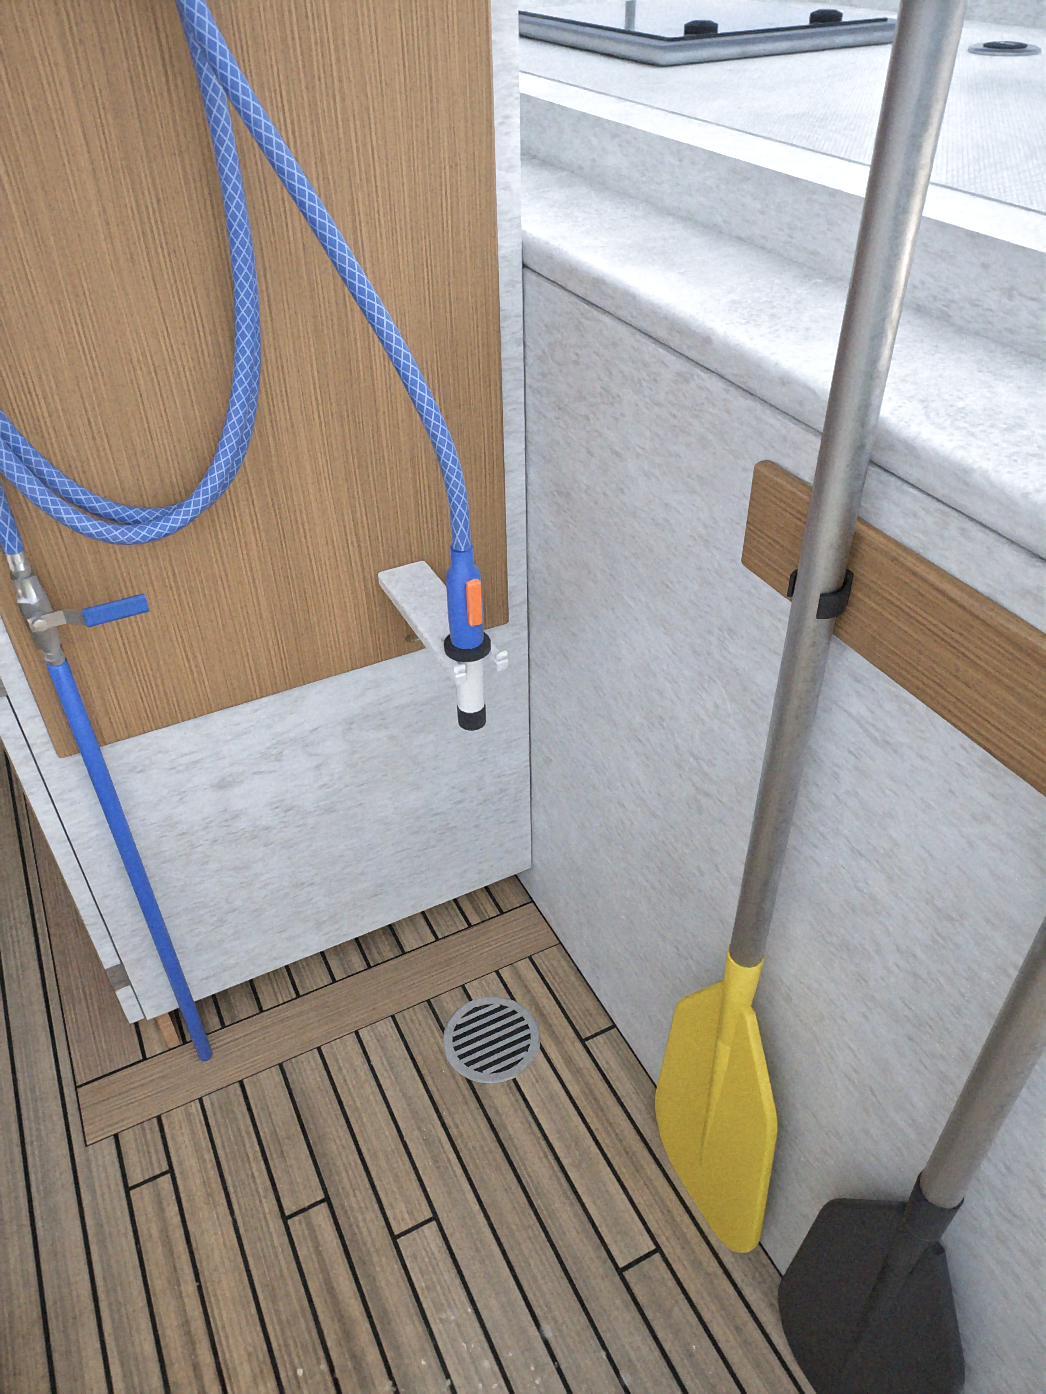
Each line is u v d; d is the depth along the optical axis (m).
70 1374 1.010
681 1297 1.052
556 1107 1.217
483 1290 1.061
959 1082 0.700
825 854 0.763
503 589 1.099
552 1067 1.258
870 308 0.506
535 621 1.142
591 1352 1.015
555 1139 1.186
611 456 0.875
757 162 0.833
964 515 0.556
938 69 0.442
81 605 0.892
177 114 0.720
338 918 1.295
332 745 1.129
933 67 0.441
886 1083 0.781
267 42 0.720
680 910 1.024
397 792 1.216
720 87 1.113
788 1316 0.985
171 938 1.183
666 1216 1.116
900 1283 0.771
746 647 0.776
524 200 0.993
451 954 1.393
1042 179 0.762
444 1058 1.271
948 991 0.681
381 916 1.331
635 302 0.773
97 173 0.718
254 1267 1.084
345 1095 1.235
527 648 1.180
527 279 0.917
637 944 1.155
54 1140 1.198
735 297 0.755
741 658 0.787
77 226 0.731
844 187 0.762
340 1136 1.195
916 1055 0.735
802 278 0.787
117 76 0.692
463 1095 1.231
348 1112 1.218
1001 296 0.661
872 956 0.748
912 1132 0.769
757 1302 1.047
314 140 0.769
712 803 0.898
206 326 0.809
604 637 0.994
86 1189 1.152
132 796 1.046
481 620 0.864
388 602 1.039
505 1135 1.191
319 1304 1.054
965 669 0.562
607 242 0.874
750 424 0.691
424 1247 1.096
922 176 0.469
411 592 0.980
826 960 0.806
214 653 0.980
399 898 1.327
